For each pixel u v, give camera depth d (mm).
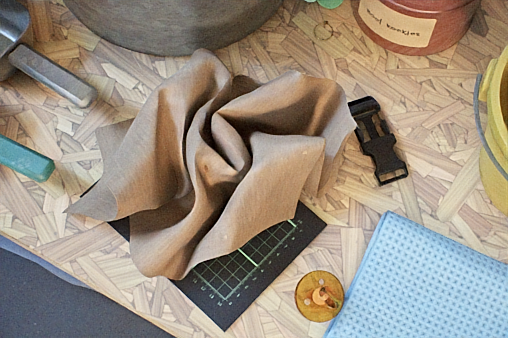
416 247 738
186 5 729
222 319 723
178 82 719
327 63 823
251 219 699
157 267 701
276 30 835
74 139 784
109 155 763
